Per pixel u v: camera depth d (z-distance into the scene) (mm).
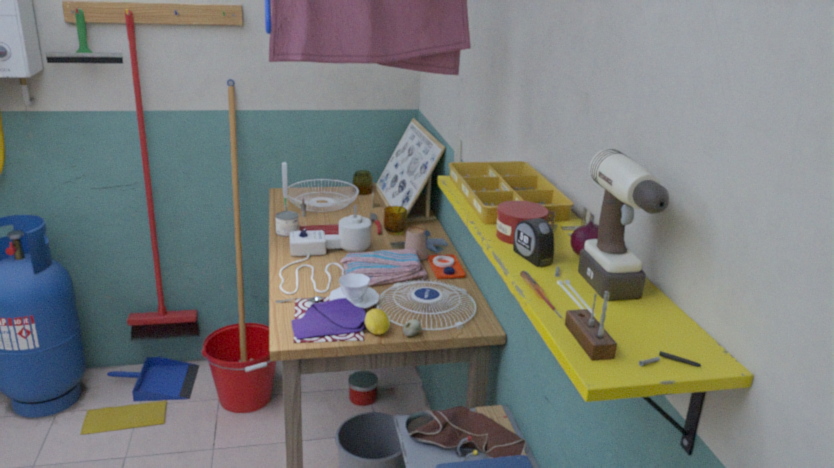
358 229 2180
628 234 1158
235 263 2915
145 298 2897
